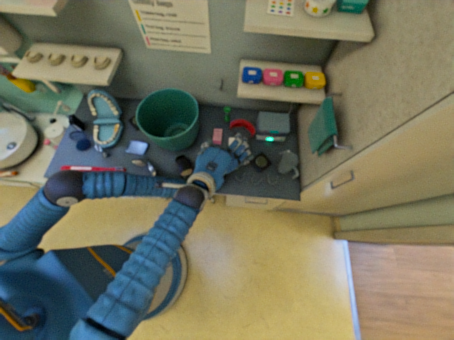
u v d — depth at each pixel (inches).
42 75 32.05
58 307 23.15
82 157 41.65
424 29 16.11
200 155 26.83
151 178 26.98
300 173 41.25
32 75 32.01
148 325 54.82
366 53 23.24
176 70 38.61
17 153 47.85
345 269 61.66
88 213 66.43
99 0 27.94
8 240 23.41
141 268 13.62
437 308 58.16
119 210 67.09
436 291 59.89
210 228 65.51
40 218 21.91
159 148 42.96
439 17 14.96
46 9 21.83
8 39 32.30
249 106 46.91
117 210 67.07
